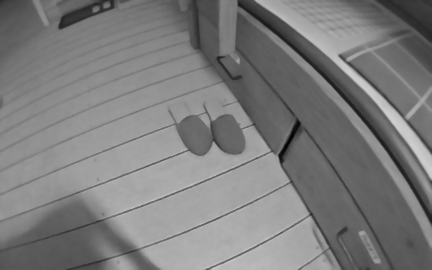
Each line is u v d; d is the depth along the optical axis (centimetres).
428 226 22.5
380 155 31.1
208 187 70.6
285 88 53.2
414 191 28.0
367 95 36.9
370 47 43.4
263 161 75.2
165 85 97.8
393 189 28.9
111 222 63.7
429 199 24.9
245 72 72.0
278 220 63.4
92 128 85.4
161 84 98.3
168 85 97.7
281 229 61.7
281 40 49.7
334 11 58.2
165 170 74.3
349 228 44.3
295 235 60.2
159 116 87.7
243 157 76.4
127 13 147.5
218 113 85.7
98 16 151.1
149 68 105.4
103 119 87.9
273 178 71.5
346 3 64.6
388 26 56.7
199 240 60.9
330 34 48.6
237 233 61.8
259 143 79.4
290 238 59.8
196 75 100.9
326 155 46.3
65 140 82.4
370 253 37.5
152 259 57.5
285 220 63.2
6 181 70.4
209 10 77.6
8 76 116.8
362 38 49.5
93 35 131.8
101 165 75.6
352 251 44.4
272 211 65.1
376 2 72.4
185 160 76.3
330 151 44.5
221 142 75.6
